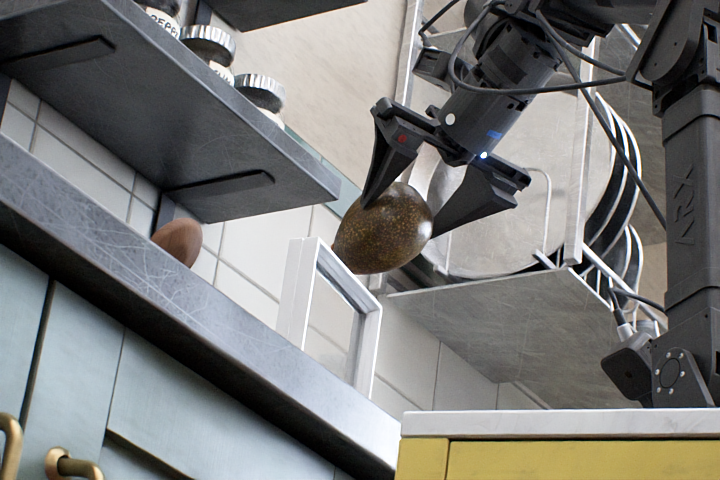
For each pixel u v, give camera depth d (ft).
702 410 3.522
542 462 3.581
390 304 7.996
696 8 4.655
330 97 7.866
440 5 8.726
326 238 7.674
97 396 3.507
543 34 5.616
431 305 7.856
